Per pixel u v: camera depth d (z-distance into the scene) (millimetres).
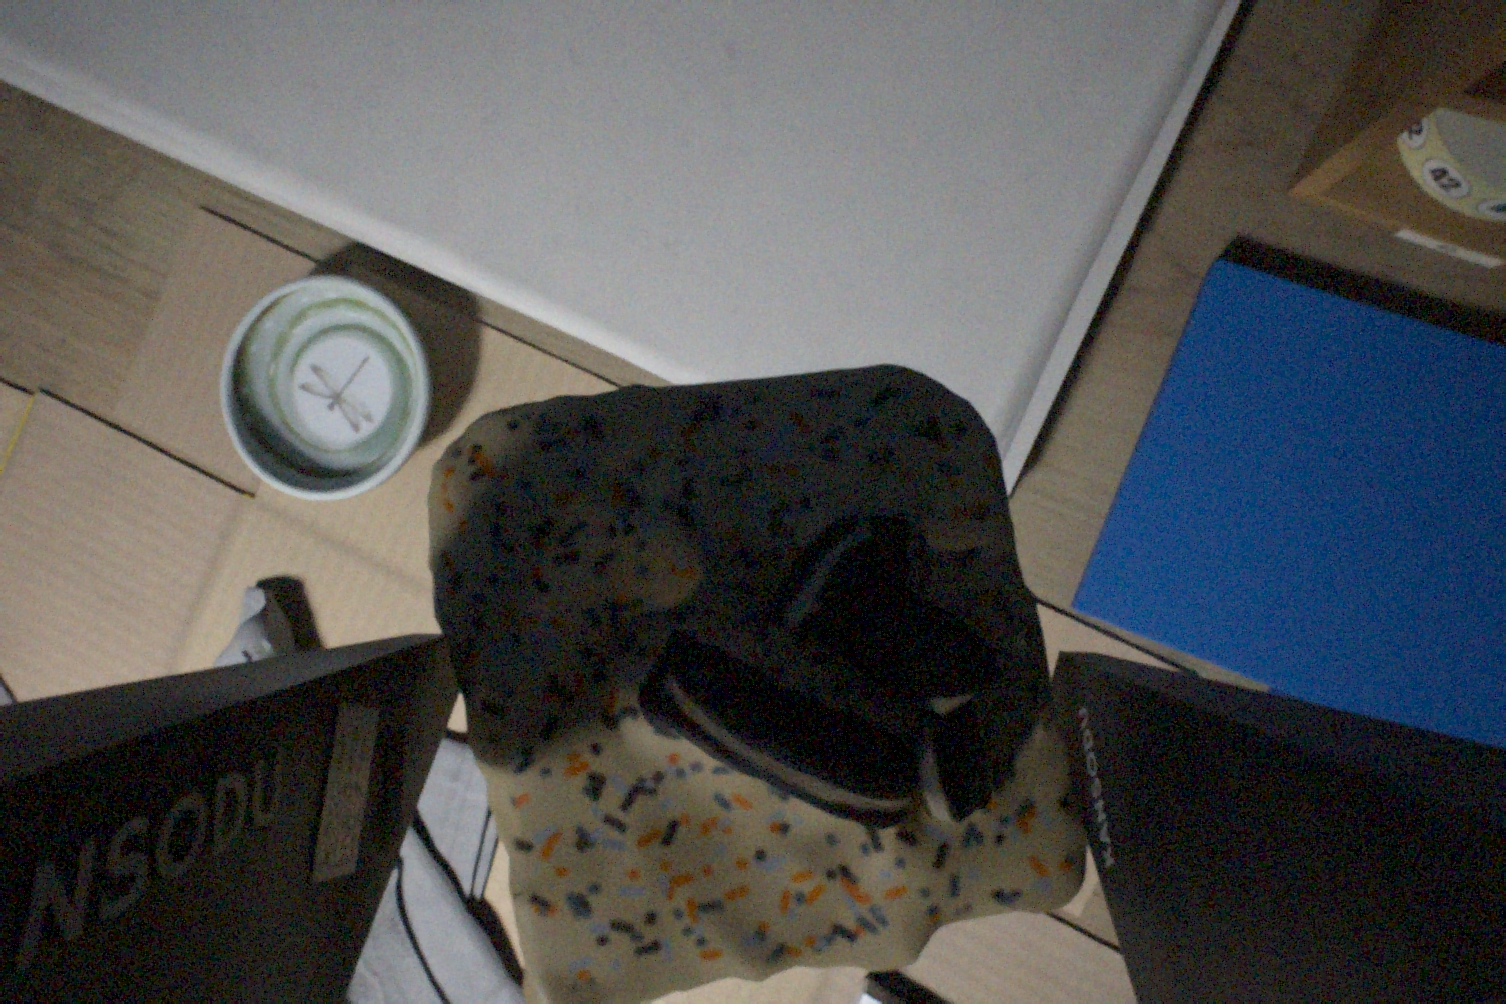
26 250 463
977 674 117
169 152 436
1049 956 382
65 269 459
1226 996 87
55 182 460
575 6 393
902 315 371
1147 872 105
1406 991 65
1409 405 350
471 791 416
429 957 416
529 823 124
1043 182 362
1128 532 366
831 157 376
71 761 62
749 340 381
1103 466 380
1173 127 355
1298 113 369
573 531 123
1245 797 85
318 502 436
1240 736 86
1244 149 372
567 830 124
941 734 116
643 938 123
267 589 440
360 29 409
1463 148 330
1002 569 124
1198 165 375
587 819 124
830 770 110
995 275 365
